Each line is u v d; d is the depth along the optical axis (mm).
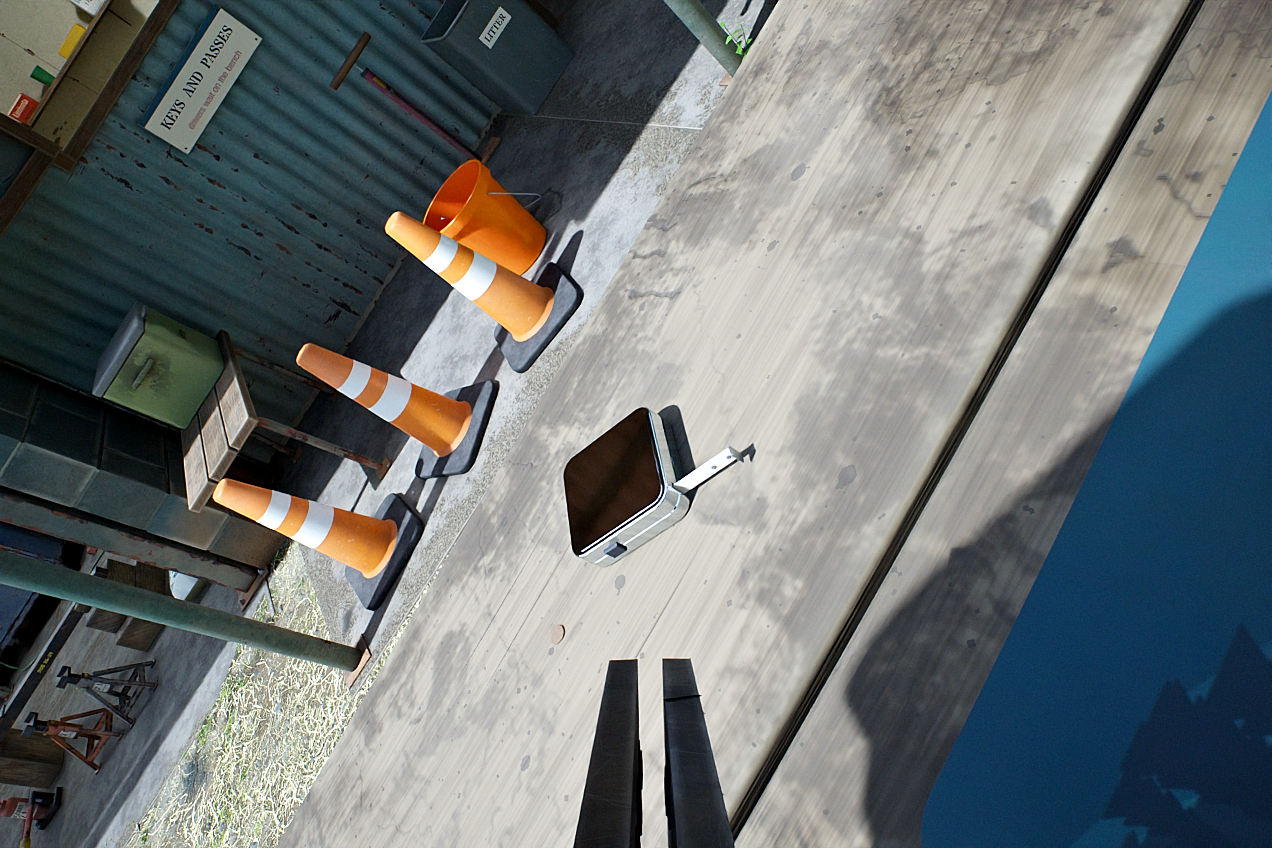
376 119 2845
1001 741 163
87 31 4042
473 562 331
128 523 2398
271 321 2900
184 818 2272
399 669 334
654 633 244
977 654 175
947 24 275
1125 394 177
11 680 4684
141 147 2516
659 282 328
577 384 336
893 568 199
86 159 2445
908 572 196
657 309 320
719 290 298
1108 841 143
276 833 1892
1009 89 242
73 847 2768
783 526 229
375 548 2032
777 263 282
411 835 281
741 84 352
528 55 2706
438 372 2395
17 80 4128
